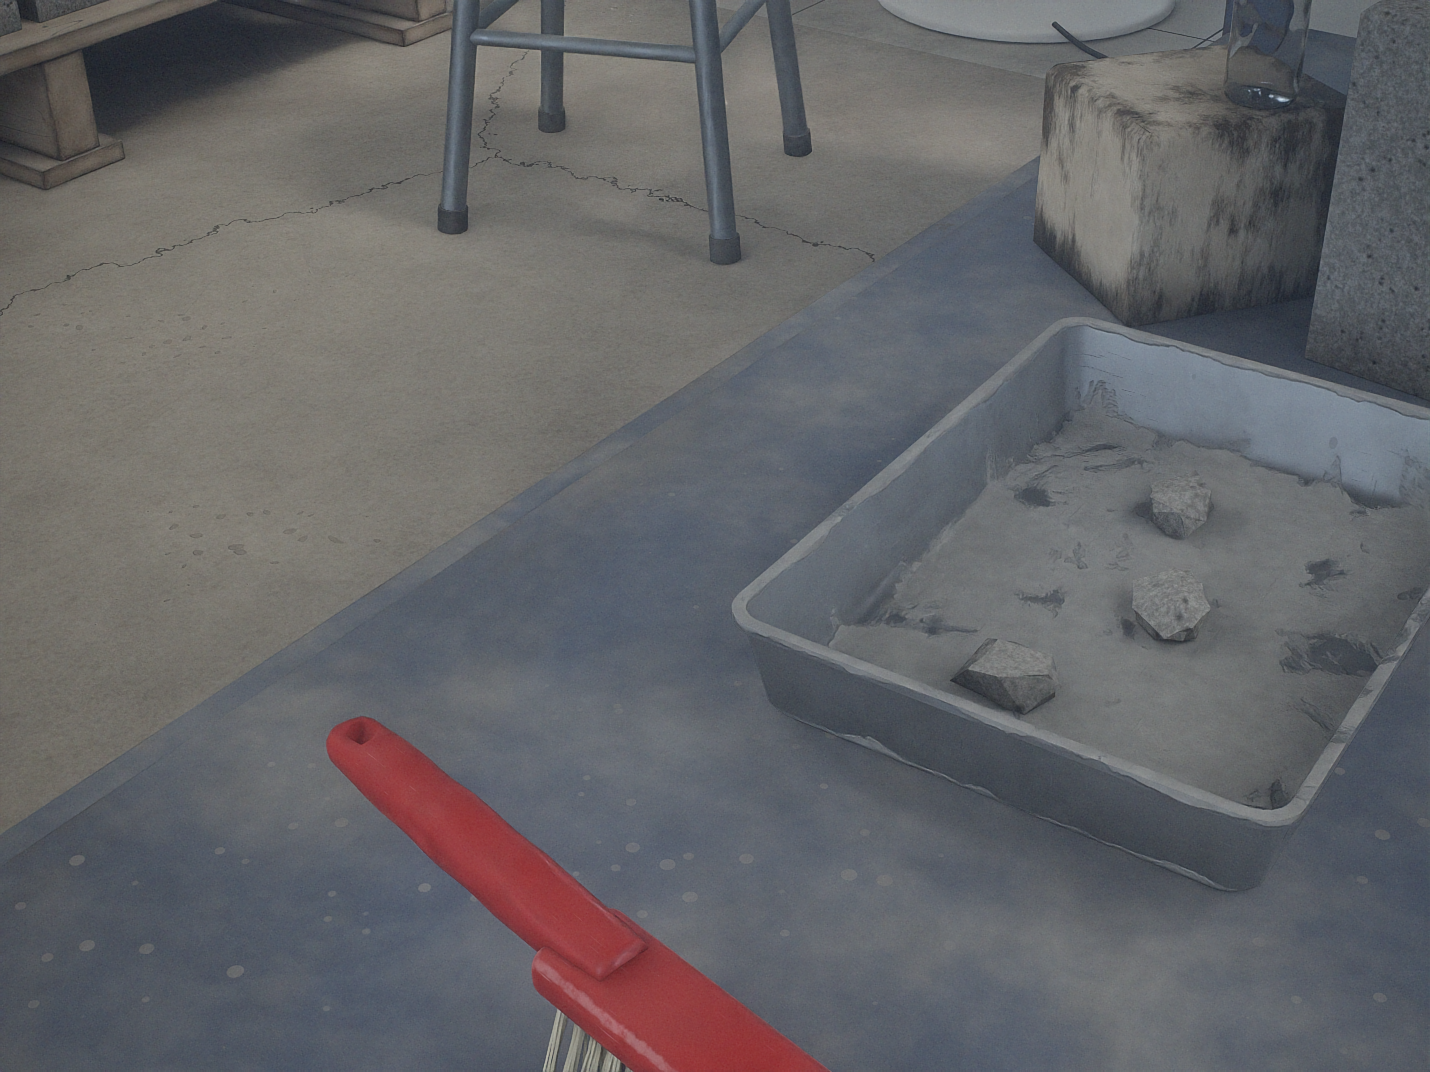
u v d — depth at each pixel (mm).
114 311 1497
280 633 1134
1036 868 691
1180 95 1034
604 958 565
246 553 1206
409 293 1515
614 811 721
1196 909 672
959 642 802
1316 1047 618
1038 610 820
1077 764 677
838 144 1763
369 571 1187
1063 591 832
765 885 686
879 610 821
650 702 776
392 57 1983
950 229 1167
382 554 1203
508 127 1811
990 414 890
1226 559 851
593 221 1626
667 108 1847
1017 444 918
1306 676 779
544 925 578
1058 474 913
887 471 827
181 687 1091
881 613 820
